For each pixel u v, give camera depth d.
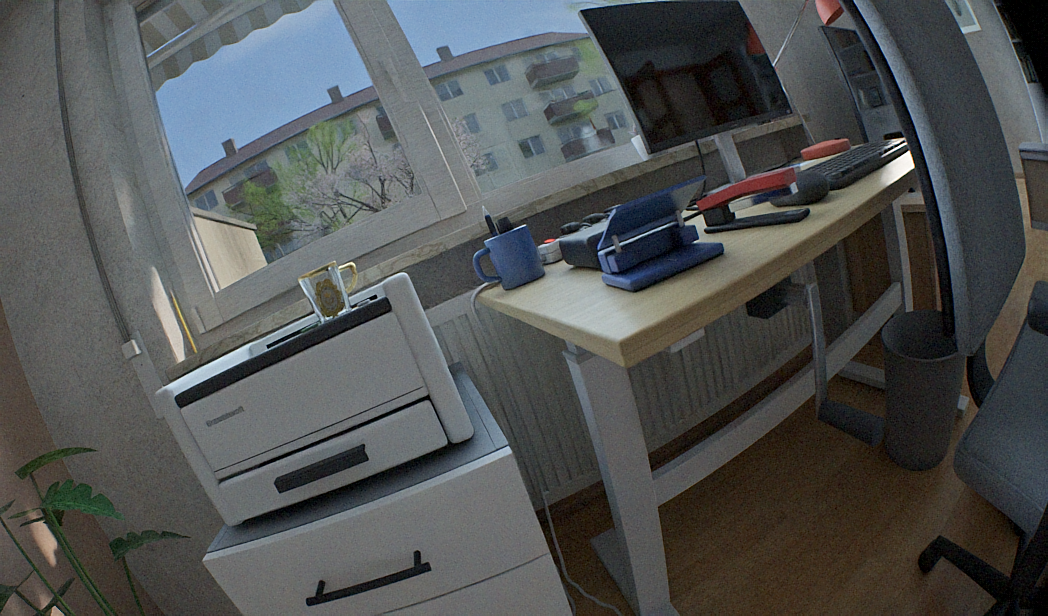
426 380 0.472
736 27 0.615
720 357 0.977
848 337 0.583
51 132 0.775
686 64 0.634
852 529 0.496
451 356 0.943
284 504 0.476
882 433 0.189
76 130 0.783
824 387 0.259
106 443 0.926
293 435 0.475
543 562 0.461
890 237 0.569
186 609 1.025
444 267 1.022
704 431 1.121
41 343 0.872
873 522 0.461
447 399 0.475
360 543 0.445
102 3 0.804
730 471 0.920
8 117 0.743
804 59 0.812
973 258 0.125
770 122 0.884
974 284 0.130
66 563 0.767
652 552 0.610
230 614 1.029
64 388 0.896
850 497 0.564
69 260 0.842
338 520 0.439
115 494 0.952
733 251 0.321
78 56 0.739
